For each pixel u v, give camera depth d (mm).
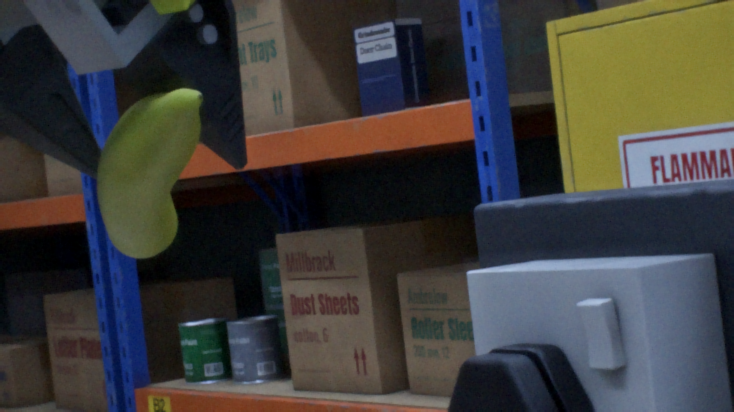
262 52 3007
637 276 530
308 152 2785
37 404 4011
